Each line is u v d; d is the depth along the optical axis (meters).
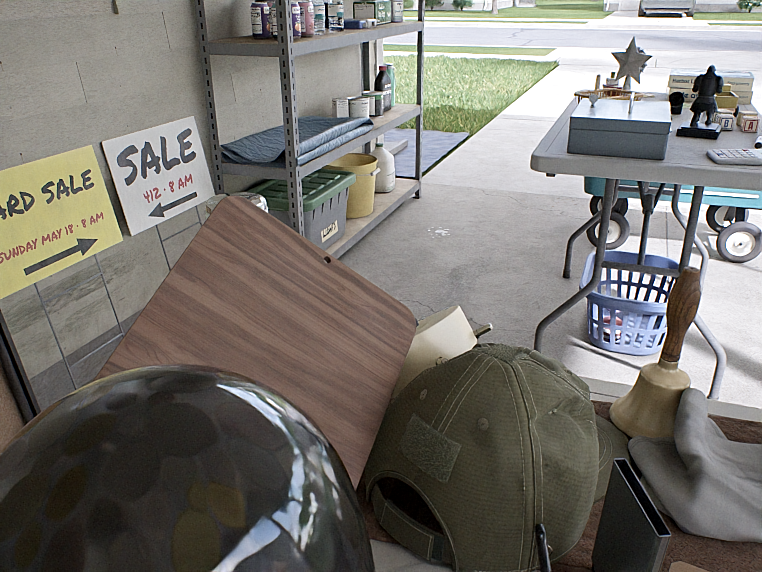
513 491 0.456
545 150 1.700
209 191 2.447
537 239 3.224
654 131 1.575
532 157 1.667
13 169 1.714
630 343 2.188
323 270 0.561
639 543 0.399
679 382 0.601
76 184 1.896
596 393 0.694
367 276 2.828
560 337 2.333
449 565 0.490
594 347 2.268
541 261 2.970
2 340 1.632
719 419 0.644
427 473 0.480
